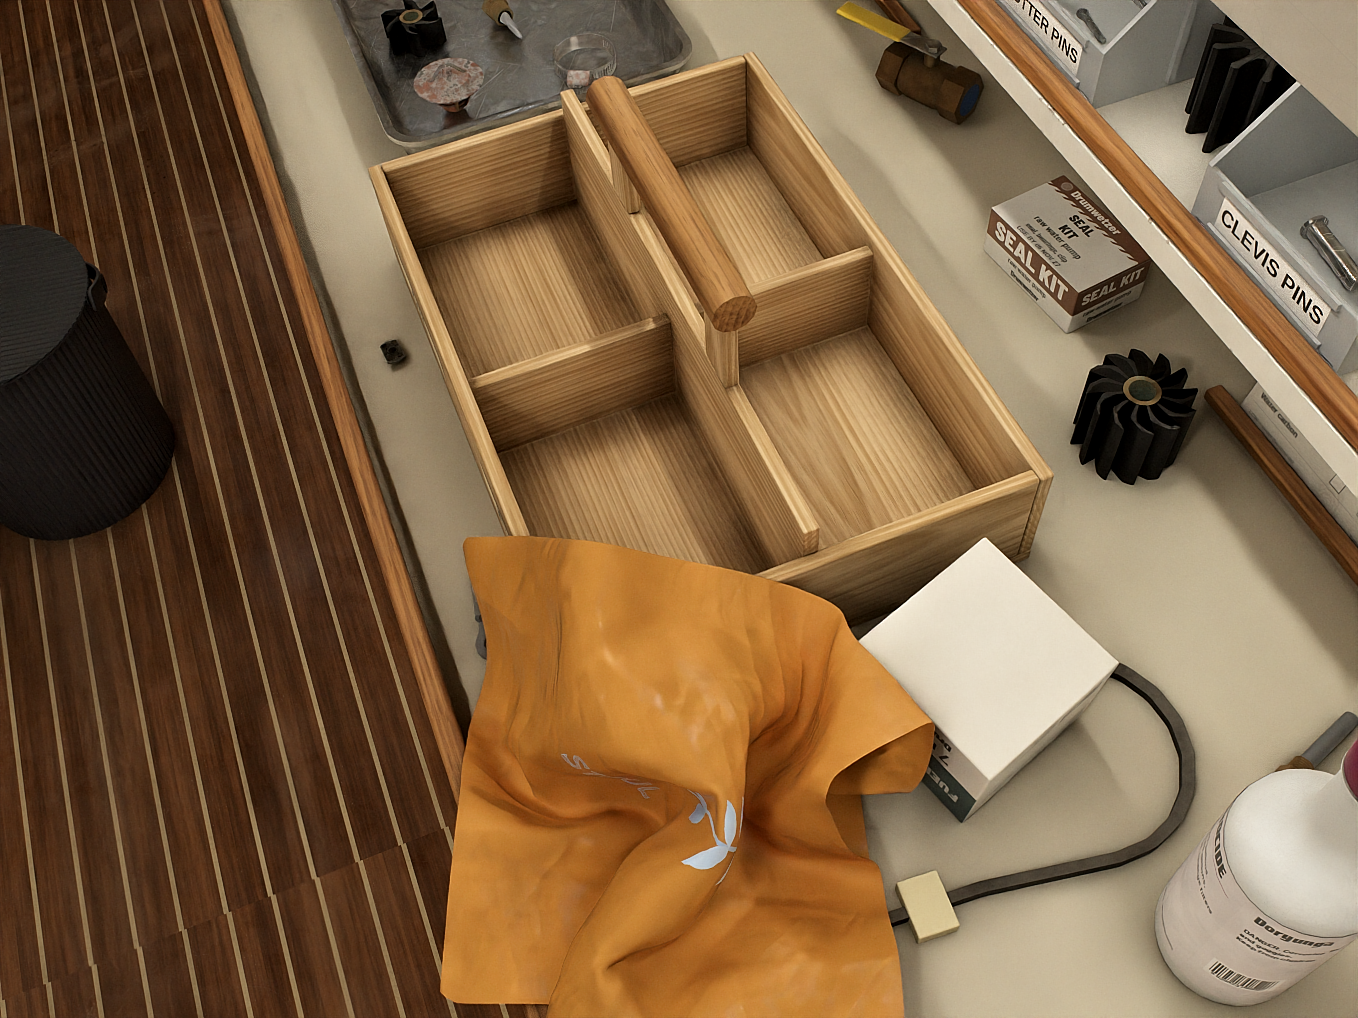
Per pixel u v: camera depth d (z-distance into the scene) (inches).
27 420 66.62
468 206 35.65
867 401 32.39
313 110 40.41
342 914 61.95
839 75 40.05
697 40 41.37
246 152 93.38
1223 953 22.33
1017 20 27.51
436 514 31.57
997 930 25.34
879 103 39.22
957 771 24.97
